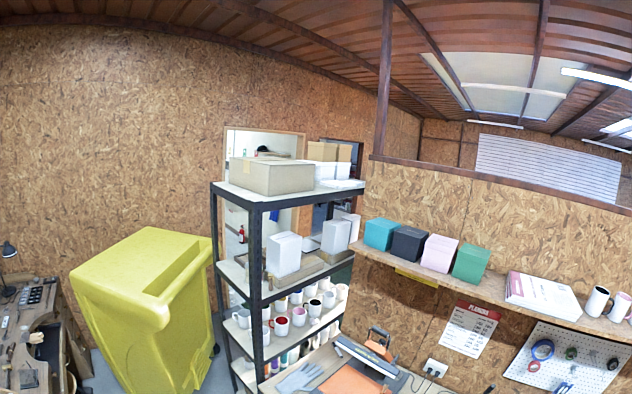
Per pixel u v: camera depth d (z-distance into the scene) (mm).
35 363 439
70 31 900
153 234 1470
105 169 1426
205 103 1942
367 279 1281
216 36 1766
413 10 1187
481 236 854
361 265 1303
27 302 731
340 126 3366
